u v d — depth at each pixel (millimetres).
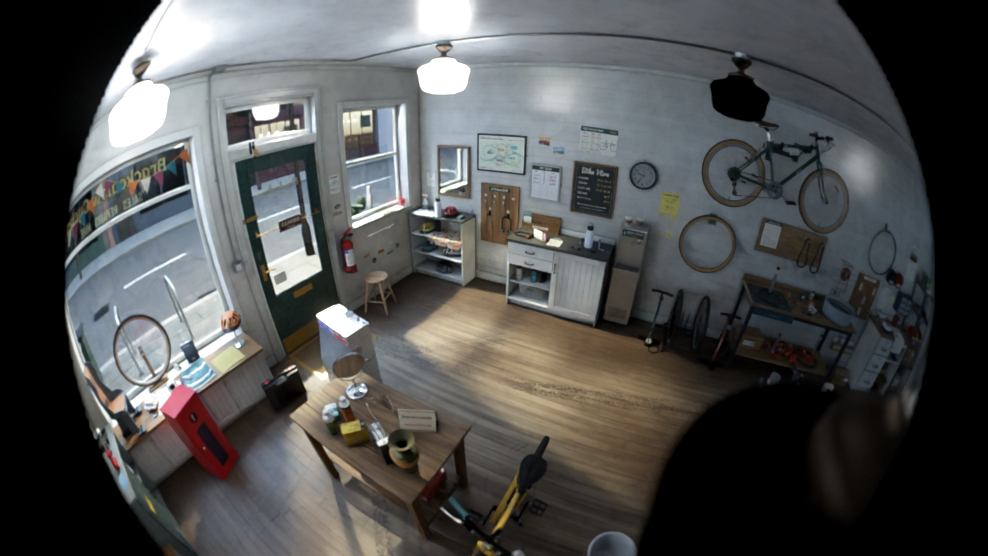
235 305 2584
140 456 1288
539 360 3452
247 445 2176
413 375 3193
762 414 261
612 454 2409
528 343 3698
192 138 1844
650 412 2779
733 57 1490
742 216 3060
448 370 3284
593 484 2175
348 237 3808
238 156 2286
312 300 3505
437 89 2385
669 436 2516
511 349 3603
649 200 3504
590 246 3767
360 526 1787
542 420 2753
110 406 1168
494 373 3270
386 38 2043
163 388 1858
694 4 972
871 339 2333
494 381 3172
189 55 1068
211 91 1830
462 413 2805
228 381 2260
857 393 176
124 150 1235
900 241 1923
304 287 3355
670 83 2866
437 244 4661
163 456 1546
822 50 773
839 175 2056
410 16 1549
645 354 3514
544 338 3781
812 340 3056
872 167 1948
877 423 114
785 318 2695
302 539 1591
